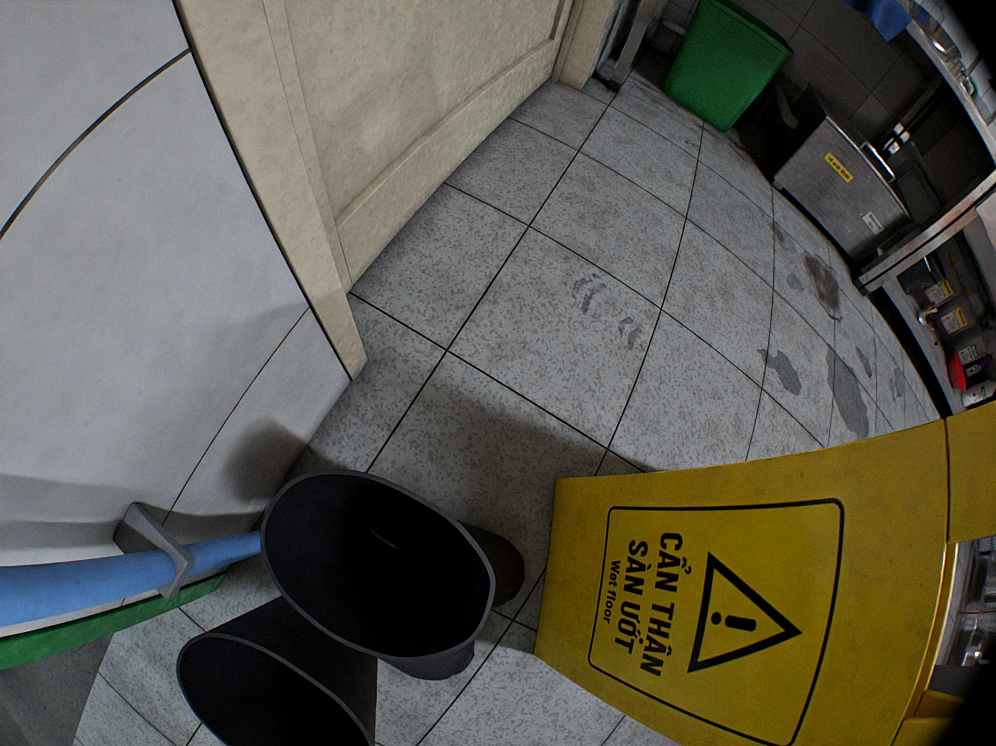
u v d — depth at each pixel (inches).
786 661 5.59
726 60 26.51
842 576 5.16
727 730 5.97
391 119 17.21
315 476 8.25
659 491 13.53
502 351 23.74
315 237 10.86
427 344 23.61
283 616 9.17
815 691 4.10
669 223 28.46
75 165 3.44
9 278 3.18
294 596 7.45
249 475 15.82
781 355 25.30
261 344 11.65
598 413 22.84
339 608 8.50
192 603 17.62
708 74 29.81
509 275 25.48
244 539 13.08
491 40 19.72
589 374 23.59
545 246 26.45
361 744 7.05
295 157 7.95
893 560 3.77
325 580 9.57
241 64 4.90
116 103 3.45
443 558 13.69
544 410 22.72
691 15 33.28
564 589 17.53
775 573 7.41
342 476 8.89
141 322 6.53
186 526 12.20
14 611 2.59
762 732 4.81
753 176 33.18
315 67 10.73
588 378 23.50
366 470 21.09
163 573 7.38
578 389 23.25
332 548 12.11
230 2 3.71
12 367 3.75
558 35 27.66
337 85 12.36
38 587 3.36
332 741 7.52
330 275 13.09
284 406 15.79
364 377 22.75
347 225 19.16
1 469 3.85
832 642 4.49
